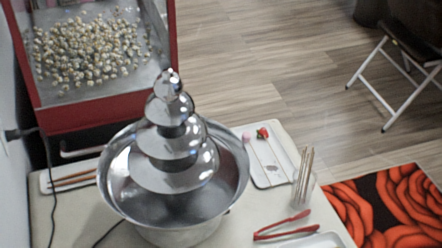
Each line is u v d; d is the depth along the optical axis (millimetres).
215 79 2930
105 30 1571
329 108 2743
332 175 2375
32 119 1791
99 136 1511
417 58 2347
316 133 2592
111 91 1432
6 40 1558
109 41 1568
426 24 2248
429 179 2348
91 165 1388
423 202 2250
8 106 1336
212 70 2996
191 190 1160
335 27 3375
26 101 1730
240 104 2761
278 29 3350
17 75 1641
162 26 1520
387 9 3271
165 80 964
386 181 2339
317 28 3364
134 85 1454
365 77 2958
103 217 1260
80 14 1753
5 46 1510
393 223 2163
